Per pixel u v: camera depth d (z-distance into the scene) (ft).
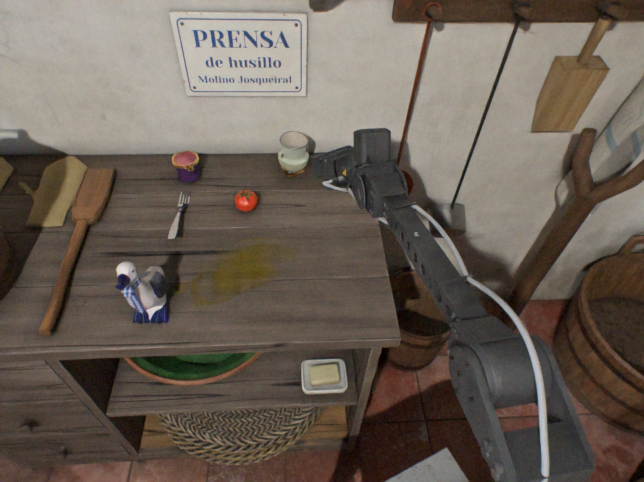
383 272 3.397
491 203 4.975
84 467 4.910
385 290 3.291
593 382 5.148
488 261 5.765
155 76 3.666
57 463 4.763
